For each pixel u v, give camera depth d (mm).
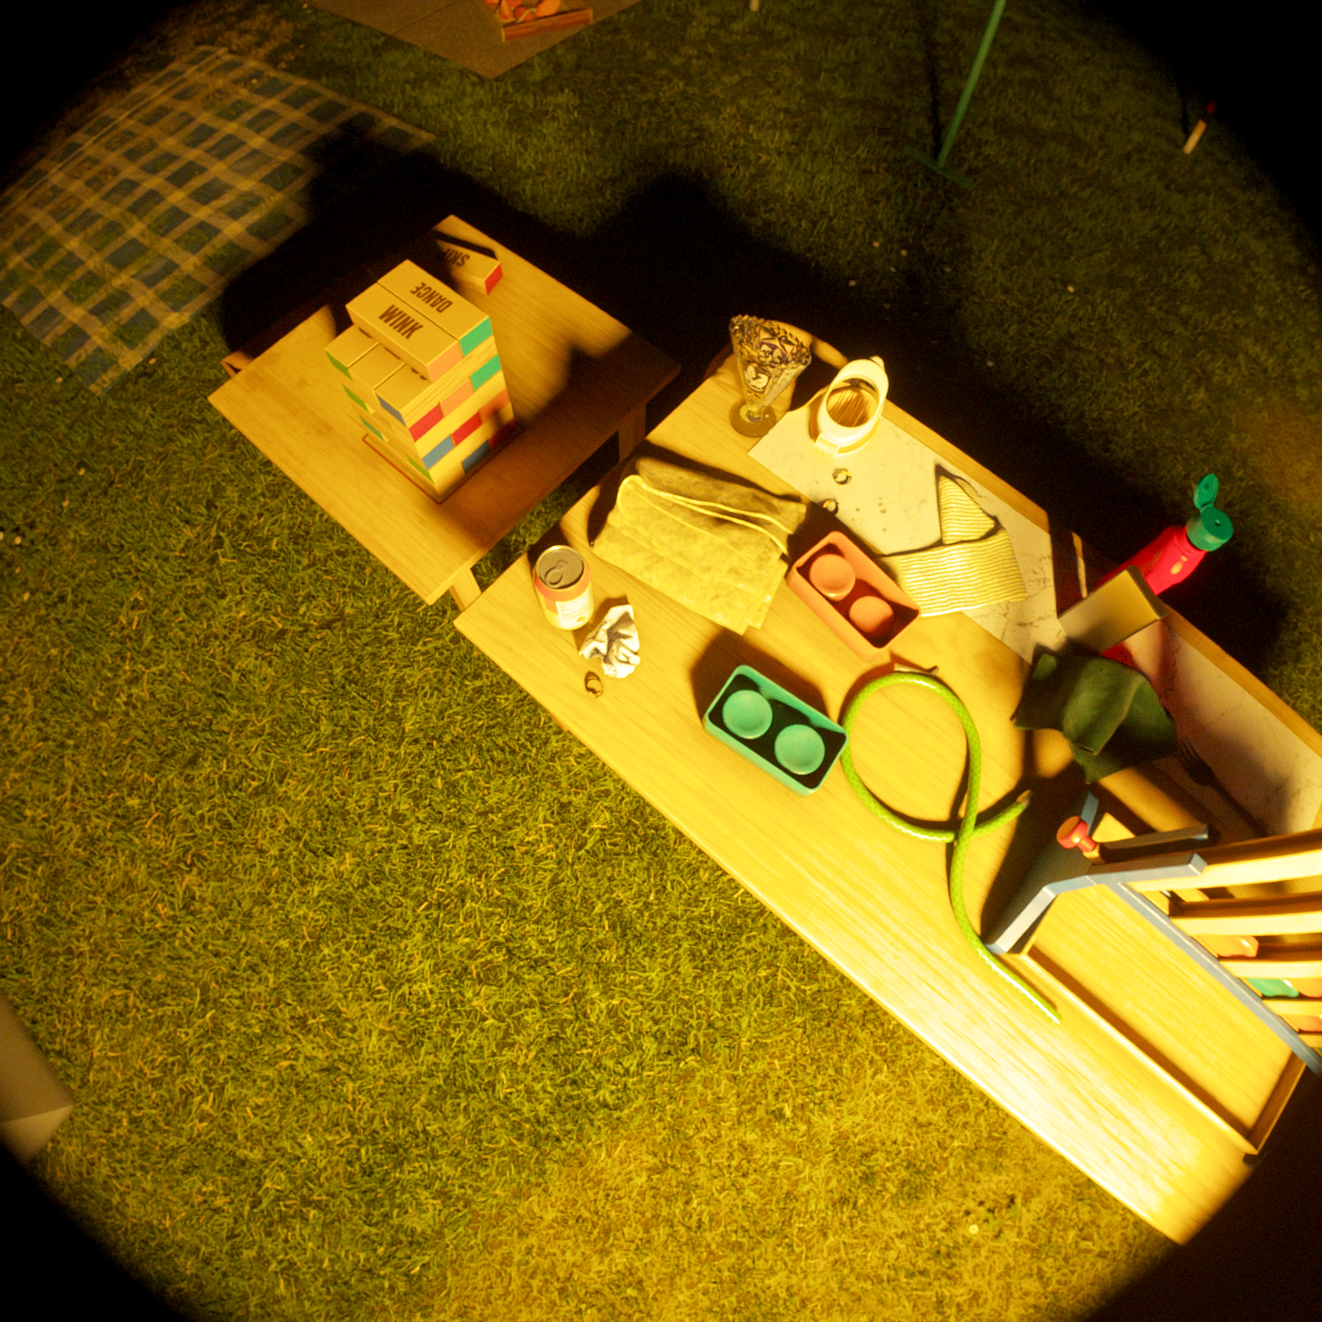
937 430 1688
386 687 1456
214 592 1525
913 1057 1227
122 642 1482
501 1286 1089
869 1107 1198
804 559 857
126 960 1258
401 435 1008
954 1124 1186
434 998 1255
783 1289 1092
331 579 1539
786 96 2167
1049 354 1794
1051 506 1628
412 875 1329
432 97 2151
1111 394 1736
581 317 1261
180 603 1516
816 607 852
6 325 1825
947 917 750
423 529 1108
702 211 1950
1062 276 1902
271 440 1165
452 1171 1155
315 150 2055
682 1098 1204
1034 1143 1171
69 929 1273
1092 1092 685
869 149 2075
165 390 1721
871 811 782
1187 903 599
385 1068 1211
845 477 938
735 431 962
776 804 791
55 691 1441
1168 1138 664
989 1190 1145
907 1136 1180
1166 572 737
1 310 1850
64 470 1639
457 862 1339
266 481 1625
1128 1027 702
